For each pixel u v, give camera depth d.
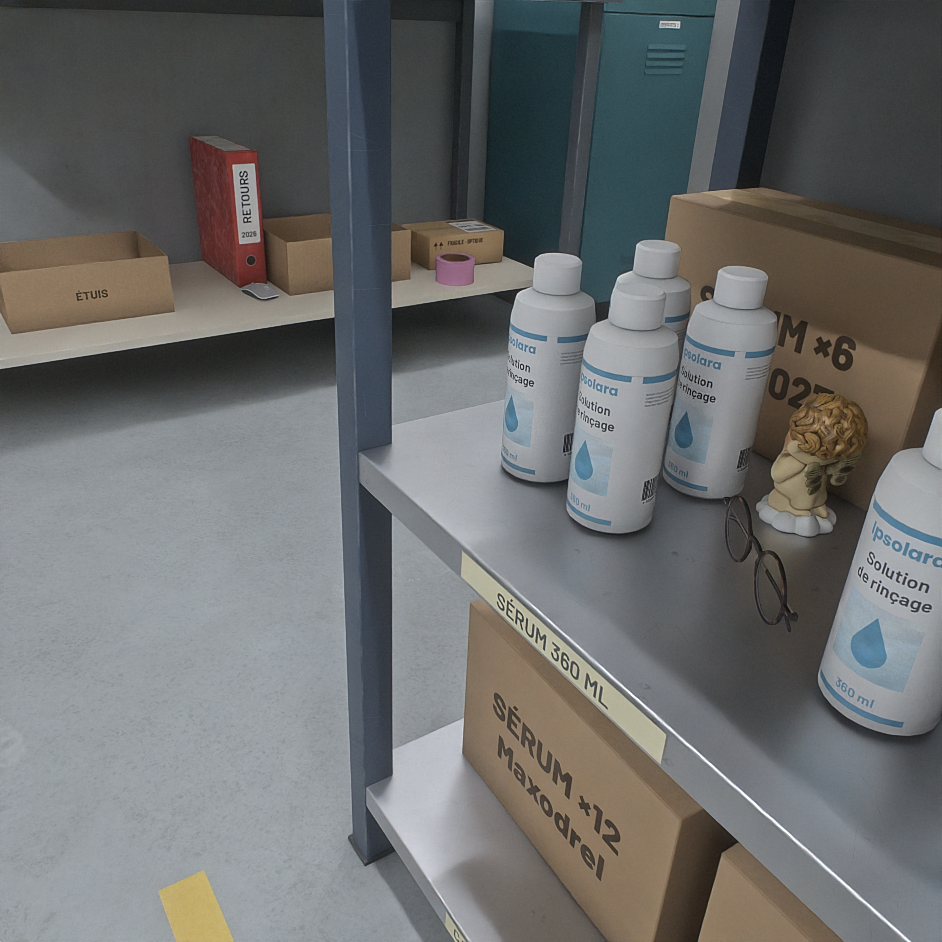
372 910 0.911
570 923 0.779
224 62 2.199
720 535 0.620
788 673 0.492
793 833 0.395
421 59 2.483
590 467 0.595
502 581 0.562
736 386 0.615
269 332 2.471
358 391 0.688
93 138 2.110
